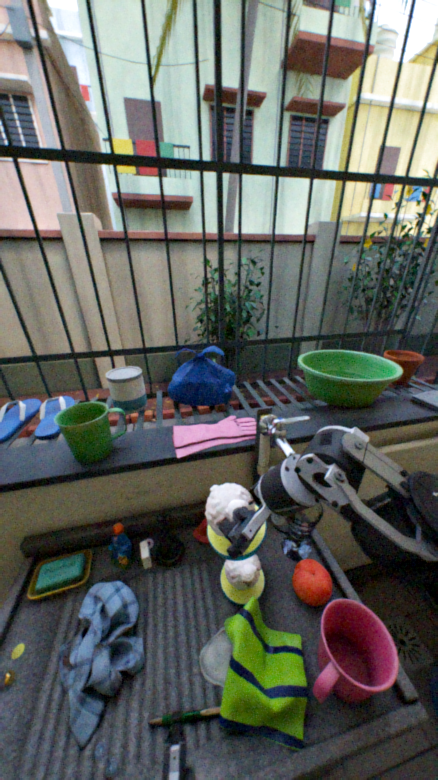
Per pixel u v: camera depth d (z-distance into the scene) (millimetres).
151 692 437
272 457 711
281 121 685
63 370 2957
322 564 623
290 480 262
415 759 771
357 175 784
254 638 465
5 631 505
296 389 957
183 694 435
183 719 405
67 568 589
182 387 794
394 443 811
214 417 782
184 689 440
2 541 624
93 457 594
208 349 800
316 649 484
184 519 699
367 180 796
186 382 788
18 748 387
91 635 458
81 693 414
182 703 426
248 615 472
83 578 597
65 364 2932
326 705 422
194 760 376
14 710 421
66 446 656
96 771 369
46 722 410
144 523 669
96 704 415
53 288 736
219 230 765
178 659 475
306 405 2733
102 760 377
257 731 396
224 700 403
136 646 483
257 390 3050
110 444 626
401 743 797
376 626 436
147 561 607
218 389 806
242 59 615
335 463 215
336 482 198
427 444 783
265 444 623
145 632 510
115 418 2417
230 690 405
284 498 265
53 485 585
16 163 606
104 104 596
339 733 392
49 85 564
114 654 474
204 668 463
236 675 412
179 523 702
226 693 406
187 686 443
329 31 628
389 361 875
